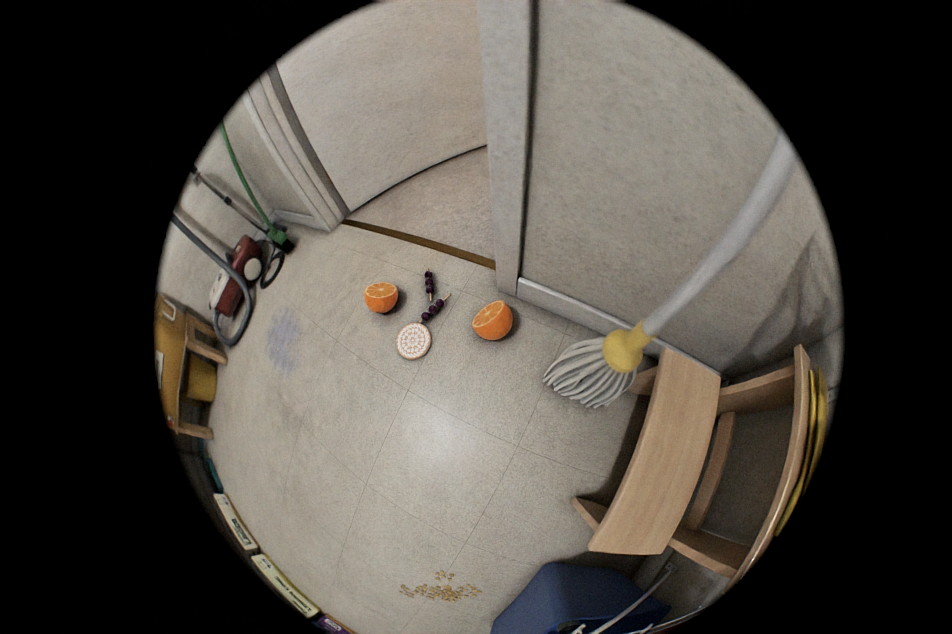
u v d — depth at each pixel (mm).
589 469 467
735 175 114
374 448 493
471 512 438
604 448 483
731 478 259
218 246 502
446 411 530
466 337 594
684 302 186
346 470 465
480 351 581
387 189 853
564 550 384
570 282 481
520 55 114
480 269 666
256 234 770
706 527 232
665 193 205
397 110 545
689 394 311
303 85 200
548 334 591
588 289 472
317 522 382
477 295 636
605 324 534
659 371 338
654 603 122
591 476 460
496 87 163
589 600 189
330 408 527
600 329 567
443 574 354
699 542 164
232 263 551
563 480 461
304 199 575
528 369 561
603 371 349
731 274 224
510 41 98
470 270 666
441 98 596
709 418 290
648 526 232
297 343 601
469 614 286
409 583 332
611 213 282
